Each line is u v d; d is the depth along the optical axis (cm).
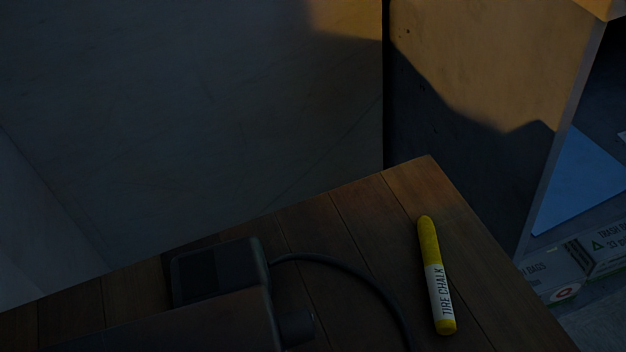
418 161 51.7
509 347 38.8
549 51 60.1
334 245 46.4
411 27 92.0
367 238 46.5
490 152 80.8
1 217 73.3
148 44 84.2
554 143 65.5
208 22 85.3
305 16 91.1
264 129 106.0
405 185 49.9
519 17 63.0
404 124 111.3
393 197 49.1
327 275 44.5
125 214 108.4
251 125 104.0
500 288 41.9
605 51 119.2
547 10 58.0
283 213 49.3
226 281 42.0
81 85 84.9
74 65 82.2
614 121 104.9
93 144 93.6
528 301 41.0
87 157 95.1
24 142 88.3
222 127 101.7
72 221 104.0
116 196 104.1
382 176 51.0
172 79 90.3
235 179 113.0
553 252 117.6
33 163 91.8
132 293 45.5
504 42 67.6
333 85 104.5
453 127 89.9
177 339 31.5
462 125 86.5
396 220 47.4
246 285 41.7
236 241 44.6
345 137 116.4
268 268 45.6
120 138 94.8
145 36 83.1
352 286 43.5
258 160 111.5
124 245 114.7
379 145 122.5
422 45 90.3
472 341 39.4
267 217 49.3
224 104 98.0
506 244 86.2
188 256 43.9
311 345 40.6
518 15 63.1
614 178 95.2
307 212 49.1
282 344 33.0
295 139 111.1
